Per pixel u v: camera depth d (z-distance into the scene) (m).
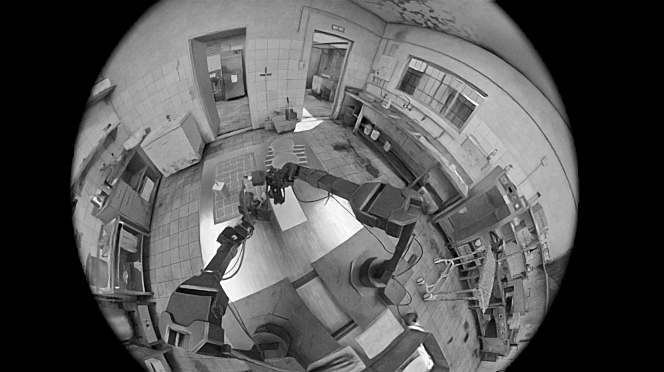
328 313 0.360
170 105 0.793
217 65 2.139
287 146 0.827
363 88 2.541
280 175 0.400
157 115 0.693
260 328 0.232
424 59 1.053
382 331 0.311
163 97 0.602
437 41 0.621
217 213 0.491
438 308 0.880
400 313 0.367
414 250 1.409
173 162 1.133
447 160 1.507
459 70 0.678
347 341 0.285
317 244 0.526
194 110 1.193
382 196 0.224
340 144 2.396
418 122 1.711
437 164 1.342
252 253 0.443
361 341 0.282
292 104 2.243
